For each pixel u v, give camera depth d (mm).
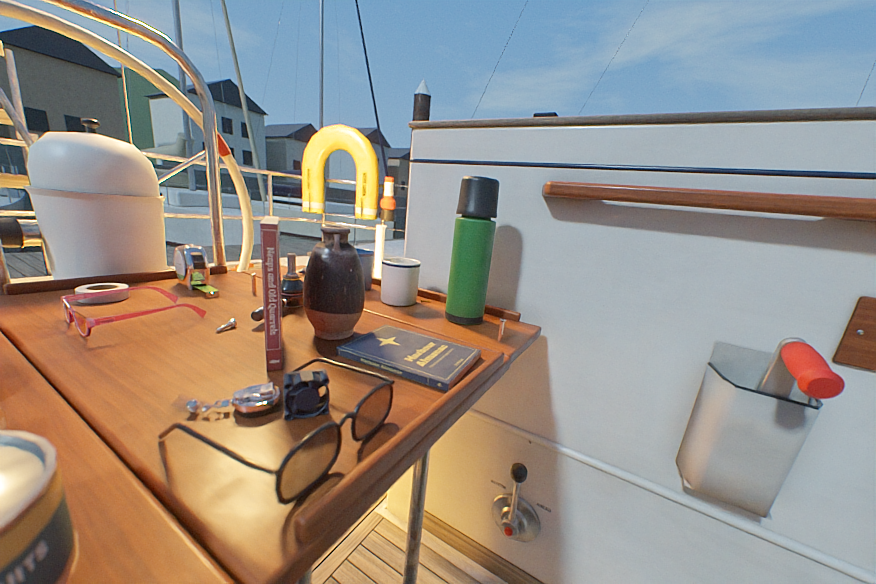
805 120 471
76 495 224
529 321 724
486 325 650
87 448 263
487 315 715
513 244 711
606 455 692
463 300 624
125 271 696
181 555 195
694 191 505
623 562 714
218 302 617
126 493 229
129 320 501
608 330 647
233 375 385
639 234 594
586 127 606
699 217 548
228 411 323
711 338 568
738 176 515
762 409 485
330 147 2274
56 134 619
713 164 527
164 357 408
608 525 716
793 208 455
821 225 480
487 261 617
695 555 641
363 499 249
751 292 532
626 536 701
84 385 339
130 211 679
